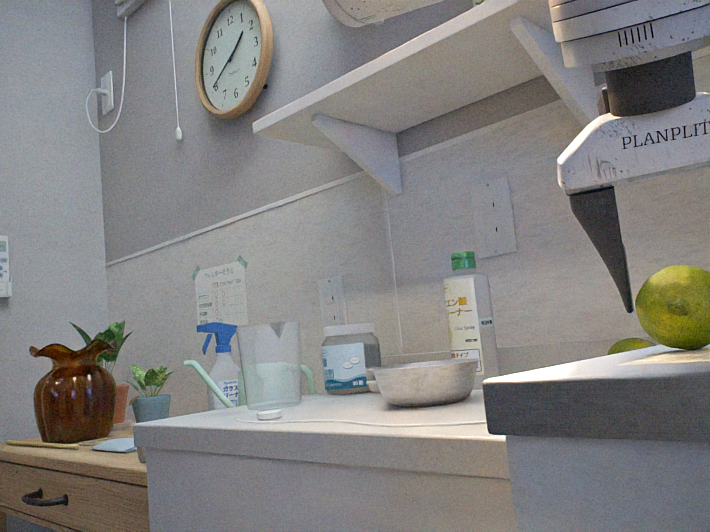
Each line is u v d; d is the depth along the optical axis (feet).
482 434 1.553
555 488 1.086
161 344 5.628
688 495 0.939
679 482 0.948
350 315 3.980
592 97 2.834
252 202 4.714
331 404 2.751
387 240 3.762
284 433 2.031
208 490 2.421
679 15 1.112
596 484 1.036
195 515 2.483
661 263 2.685
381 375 2.330
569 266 2.972
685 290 1.302
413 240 3.632
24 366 5.759
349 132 3.419
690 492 0.937
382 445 1.737
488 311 2.934
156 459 2.703
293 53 4.405
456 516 1.622
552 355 2.952
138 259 5.951
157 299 5.689
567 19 1.215
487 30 2.547
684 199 2.625
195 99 5.288
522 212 3.148
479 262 3.319
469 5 3.385
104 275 6.415
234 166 4.882
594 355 2.812
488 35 2.591
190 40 5.356
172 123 5.547
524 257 3.137
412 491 1.724
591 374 1.021
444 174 3.485
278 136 3.559
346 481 1.902
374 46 3.867
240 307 4.797
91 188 6.455
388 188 3.626
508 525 1.517
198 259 5.222
